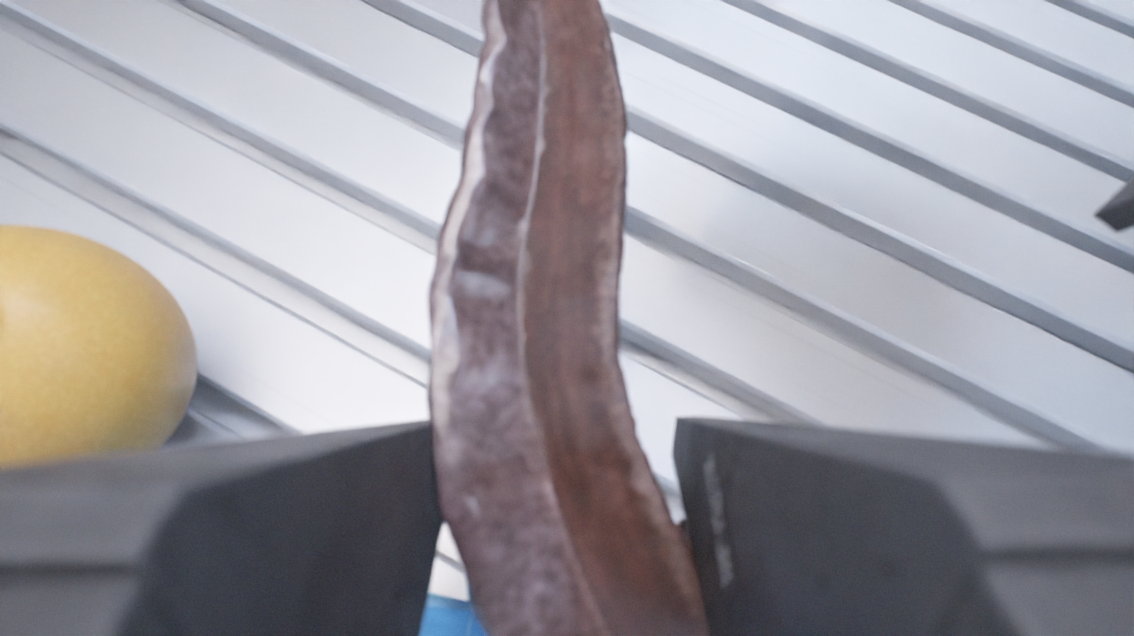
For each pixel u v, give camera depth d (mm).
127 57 215
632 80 228
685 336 194
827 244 210
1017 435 191
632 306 196
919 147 227
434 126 224
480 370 114
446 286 114
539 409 117
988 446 55
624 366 189
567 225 122
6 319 113
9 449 115
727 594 87
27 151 212
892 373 195
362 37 225
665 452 180
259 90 214
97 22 219
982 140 231
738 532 81
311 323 187
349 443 67
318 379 180
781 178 218
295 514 52
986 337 202
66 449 122
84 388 120
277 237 195
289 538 51
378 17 229
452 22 232
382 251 196
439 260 115
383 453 78
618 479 109
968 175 225
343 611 64
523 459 114
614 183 121
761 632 72
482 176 119
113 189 207
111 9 221
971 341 201
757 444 73
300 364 181
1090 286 212
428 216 202
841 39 245
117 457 54
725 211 211
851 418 188
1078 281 212
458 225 116
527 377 119
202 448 62
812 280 204
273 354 182
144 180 198
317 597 57
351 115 213
